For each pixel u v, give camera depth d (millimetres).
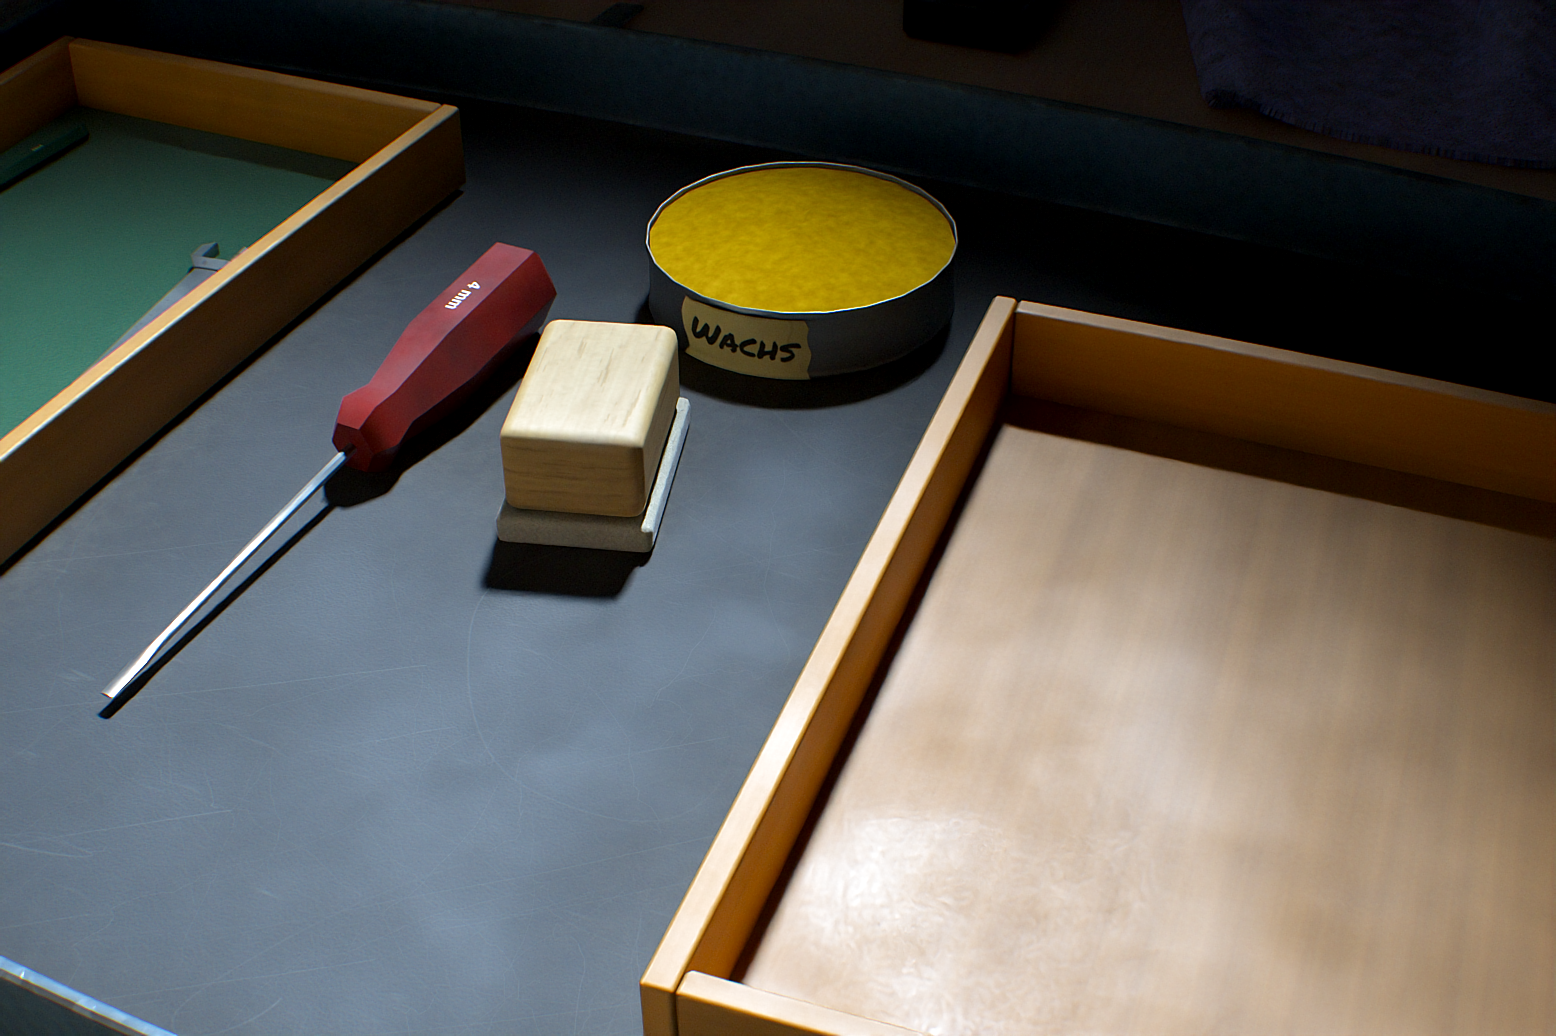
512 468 483
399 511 507
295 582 484
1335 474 510
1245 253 611
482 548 494
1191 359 515
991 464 514
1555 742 427
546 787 427
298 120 655
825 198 589
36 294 589
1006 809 415
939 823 412
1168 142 612
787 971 380
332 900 400
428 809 421
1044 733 434
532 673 457
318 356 567
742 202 586
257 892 401
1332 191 599
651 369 500
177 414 538
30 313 580
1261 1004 371
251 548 481
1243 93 811
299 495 495
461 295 542
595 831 416
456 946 391
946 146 645
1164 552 484
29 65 672
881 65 860
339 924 395
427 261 610
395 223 614
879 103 646
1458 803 413
